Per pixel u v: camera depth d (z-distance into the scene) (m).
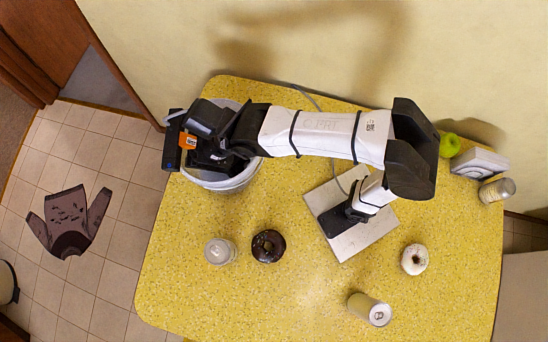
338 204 0.708
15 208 1.327
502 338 1.112
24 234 1.283
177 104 1.174
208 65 0.850
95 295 1.226
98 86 1.643
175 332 0.593
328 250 0.686
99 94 1.623
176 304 0.617
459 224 0.725
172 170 0.495
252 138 0.393
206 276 0.647
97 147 1.503
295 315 0.628
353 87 0.788
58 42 1.429
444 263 0.685
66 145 1.493
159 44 0.787
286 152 0.407
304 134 0.359
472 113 0.725
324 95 0.866
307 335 0.612
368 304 0.525
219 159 0.544
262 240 0.657
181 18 0.663
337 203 0.719
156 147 1.527
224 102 0.603
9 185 1.370
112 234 1.347
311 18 0.584
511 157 0.872
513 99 0.604
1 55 1.037
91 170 1.454
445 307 0.643
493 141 0.820
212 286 0.640
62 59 1.518
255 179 0.737
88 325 1.164
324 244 0.691
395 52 0.611
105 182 1.438
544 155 0.778
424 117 0.324
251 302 0.633
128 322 1.199
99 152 1.494
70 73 1.639
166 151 0.494
